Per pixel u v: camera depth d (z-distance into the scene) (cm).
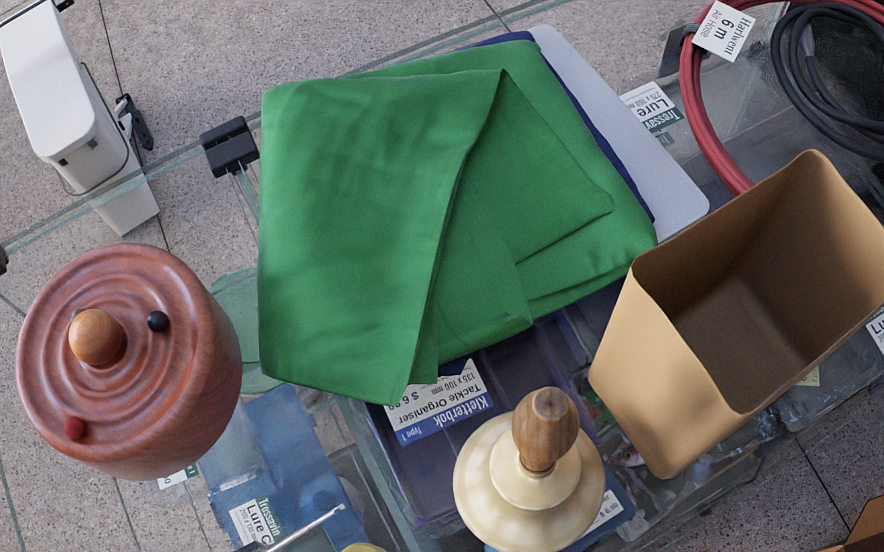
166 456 37.2
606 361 37.3
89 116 130.0
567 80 50.9
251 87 184.7
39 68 132.1
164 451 36.6
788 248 37.7
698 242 33.0
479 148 45.9
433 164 44.1
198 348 37.2
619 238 43.1
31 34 135.0
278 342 40.3
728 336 43.0
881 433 139.2
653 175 47.3
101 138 135.5
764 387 41.6
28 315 38.4
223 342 39.4
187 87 186.1
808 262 36.6
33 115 128.7
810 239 35.5
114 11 202.3
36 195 173.6
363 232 42.0
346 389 39.2
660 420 34.6
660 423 34.8
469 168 45.2
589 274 43.1
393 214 42.8
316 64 187.0
